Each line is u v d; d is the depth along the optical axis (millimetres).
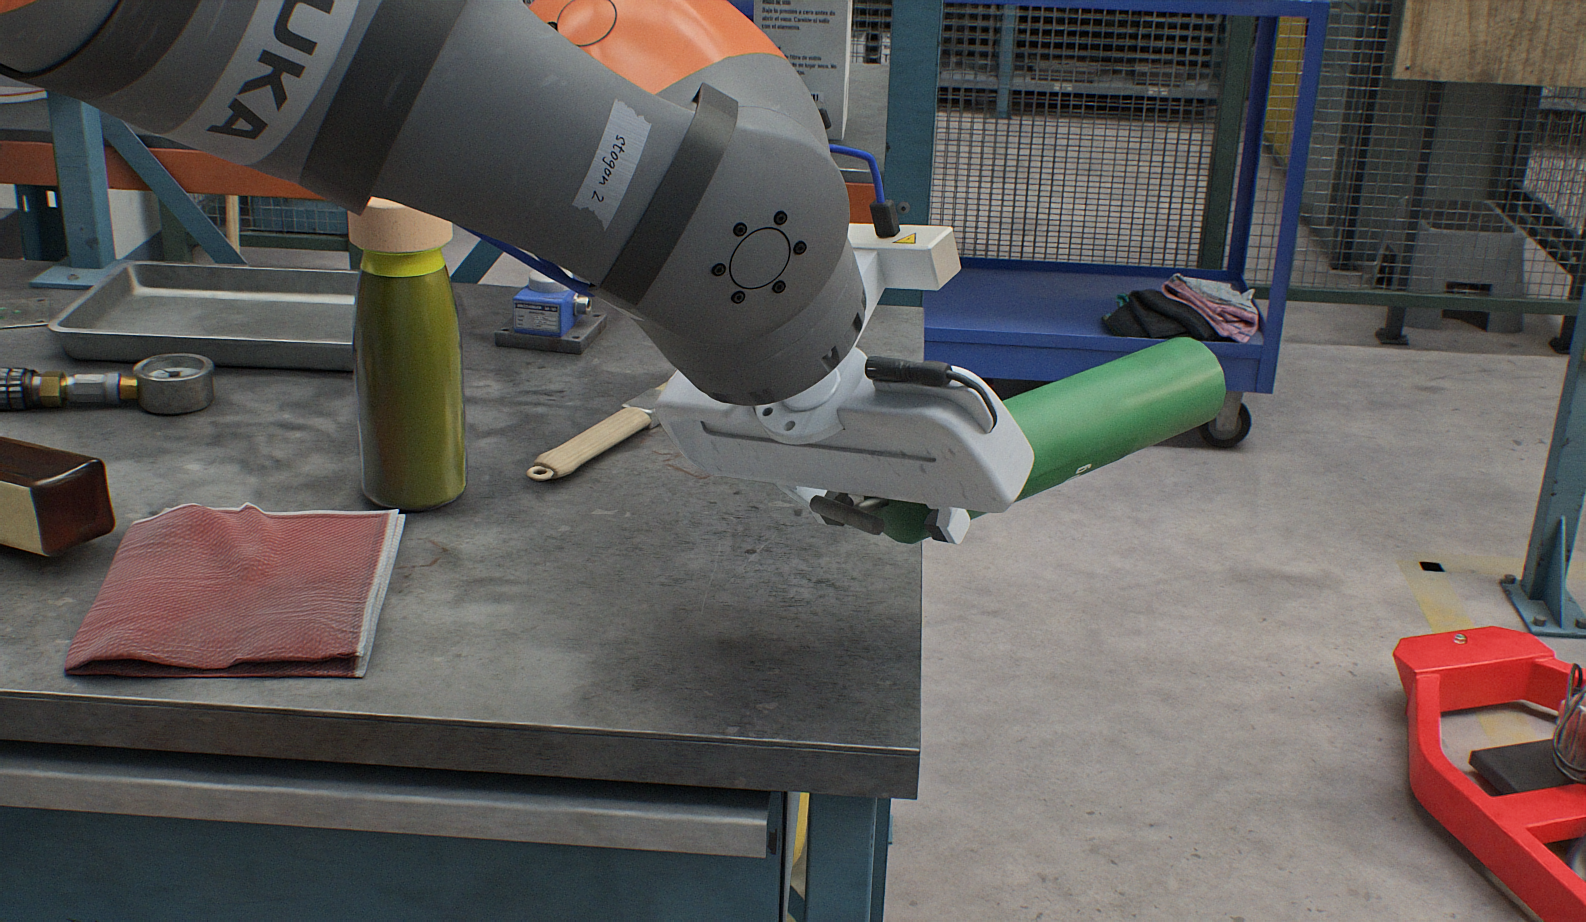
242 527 1084
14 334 1405
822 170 751
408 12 665
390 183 703
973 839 2304
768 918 987
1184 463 3413
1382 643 2803
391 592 1043
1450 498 3306
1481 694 2593
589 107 696
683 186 712
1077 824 2341
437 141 688
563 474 1185
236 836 990
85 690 937
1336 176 4553
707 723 927
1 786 953
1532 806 2259
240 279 1486
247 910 1009
